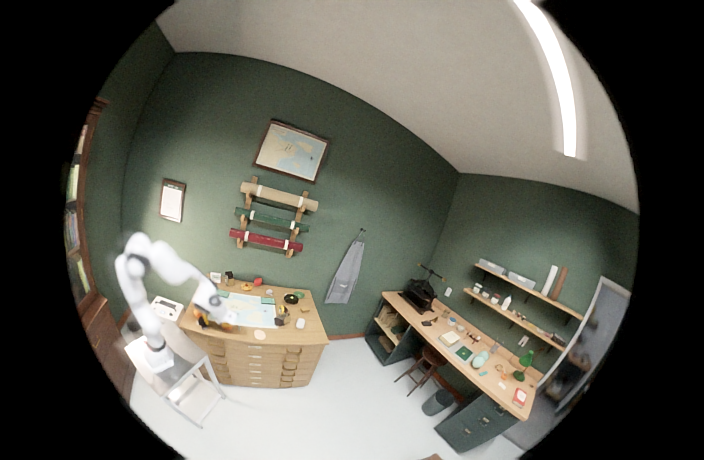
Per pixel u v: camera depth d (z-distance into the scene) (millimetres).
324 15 417
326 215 1494
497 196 1573
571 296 551
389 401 1144
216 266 1177
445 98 893
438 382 1305
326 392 1147
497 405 439
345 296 1797
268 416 675
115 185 416
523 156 952
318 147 1289
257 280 1310
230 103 887
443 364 1178
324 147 1309
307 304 1365
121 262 195
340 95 1227
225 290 1068
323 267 1621
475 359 882
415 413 970
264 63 867
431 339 1250
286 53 780
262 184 1200
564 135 385
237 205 1154
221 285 1095
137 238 271
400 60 698
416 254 2144
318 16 425
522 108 533
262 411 700
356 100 1296
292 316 1144
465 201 1986
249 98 941
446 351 1087
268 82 954
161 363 260
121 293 488
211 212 1069
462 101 833
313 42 661
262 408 731
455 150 1589
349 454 468
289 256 1429
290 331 985
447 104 948
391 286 2112
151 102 465
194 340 603
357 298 1922
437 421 816
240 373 793
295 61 882
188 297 1083
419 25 379
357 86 1121
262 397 845
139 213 705
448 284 1939
